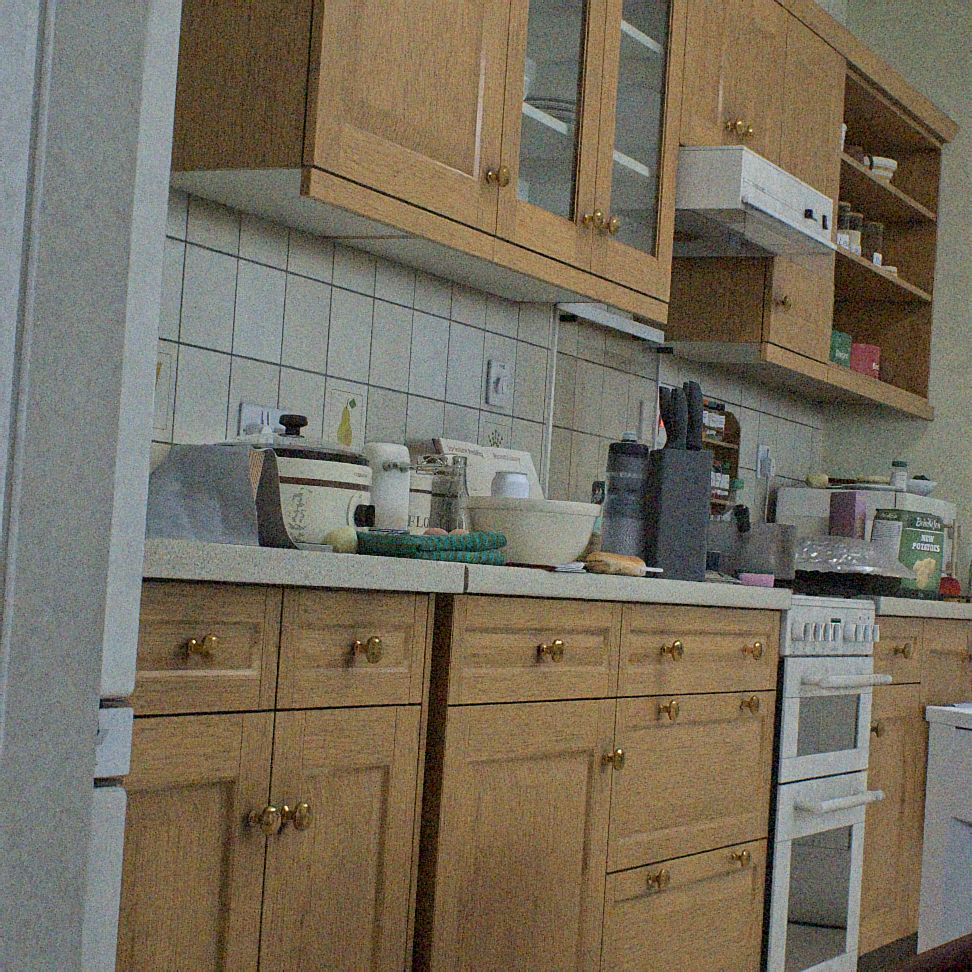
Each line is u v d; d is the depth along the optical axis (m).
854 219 6.007
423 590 2.939
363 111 3.335
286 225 3.766
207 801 2.577
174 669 2.509
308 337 3.846
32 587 1.441
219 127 3.271
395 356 4.130
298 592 2.731
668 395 4.008
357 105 3.317
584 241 4.078
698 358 5.461
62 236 1.455
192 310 3.522
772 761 4.353
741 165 4.435
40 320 1.437
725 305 5.072
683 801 3.905
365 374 4.031
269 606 2.671
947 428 6.358
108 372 1.506
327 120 3.233
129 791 2.435
